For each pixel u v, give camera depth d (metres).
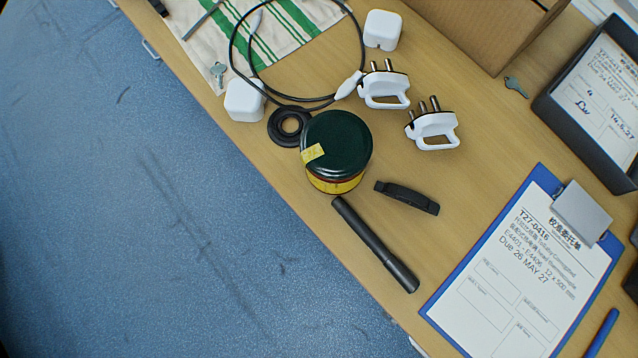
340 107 0.429
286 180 0.404
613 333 0.352
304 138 0.320
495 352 0.348
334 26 0.462
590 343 0.350
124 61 1.544
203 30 0.460
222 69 0.439
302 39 0.455
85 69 1.537
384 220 0.391
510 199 0.396
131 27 1.599
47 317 1.224
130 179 1.385
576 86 0.432
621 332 0.351
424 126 0.374
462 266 0.374
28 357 1.172
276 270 1.291
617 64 0.445
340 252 0.382
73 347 1.196
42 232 1.320
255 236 1.325
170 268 1.289
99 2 1.655
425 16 0.458
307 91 0.435
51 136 1.442
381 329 1.233
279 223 1.339
